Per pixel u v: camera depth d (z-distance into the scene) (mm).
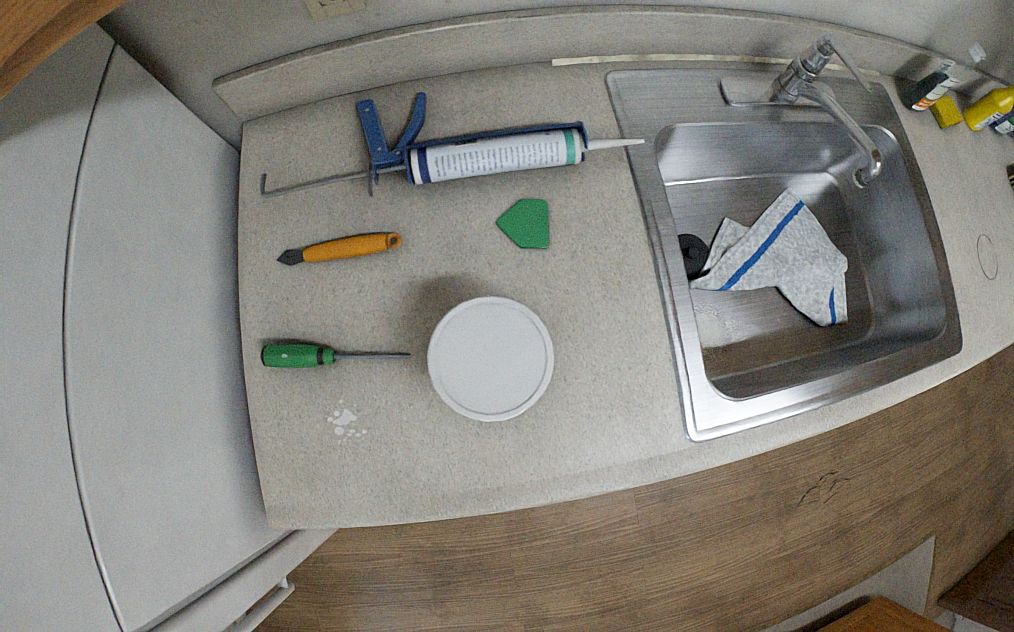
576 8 508
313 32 474
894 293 682
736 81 592
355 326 545
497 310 450
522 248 562
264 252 559
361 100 576
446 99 595
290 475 515
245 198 572
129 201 368
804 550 1340
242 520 486
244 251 560
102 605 216
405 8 473
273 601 542
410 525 1362
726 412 529
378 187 573
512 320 449
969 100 638
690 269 747
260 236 563
